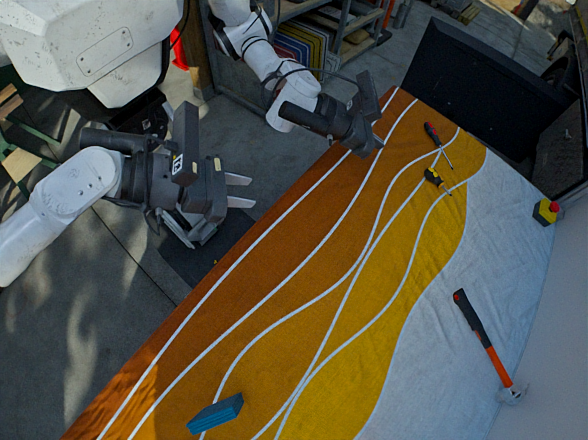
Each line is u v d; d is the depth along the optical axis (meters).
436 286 0.655
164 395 0.503
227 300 0.607
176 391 0.510
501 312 0.633
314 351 0.574
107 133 0.333
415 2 3.134
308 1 1.222
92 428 0.446
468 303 0.602
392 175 0.785
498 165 0.854
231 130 1.806
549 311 0.588
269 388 0.533
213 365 0.544
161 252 1.255
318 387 0.541
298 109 0.481
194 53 1.523
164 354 0.541
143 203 0.355
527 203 0.797
